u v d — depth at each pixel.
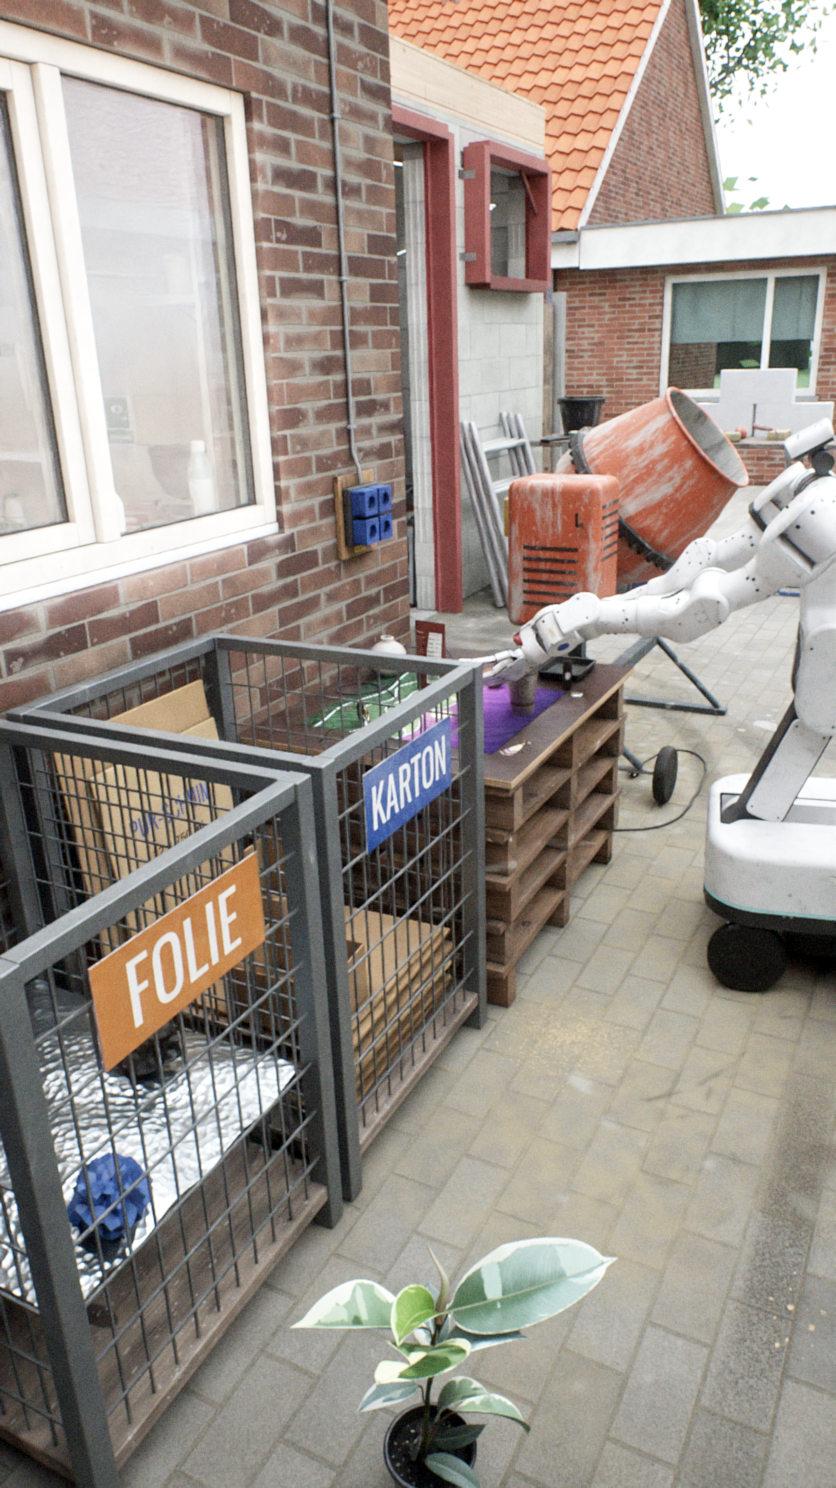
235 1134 1.636
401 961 2.208
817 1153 2.027
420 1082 2.259
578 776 2.914
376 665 2.230
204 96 2.262
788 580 2.156
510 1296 1.278
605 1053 2.330
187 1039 1.846
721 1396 1.568
